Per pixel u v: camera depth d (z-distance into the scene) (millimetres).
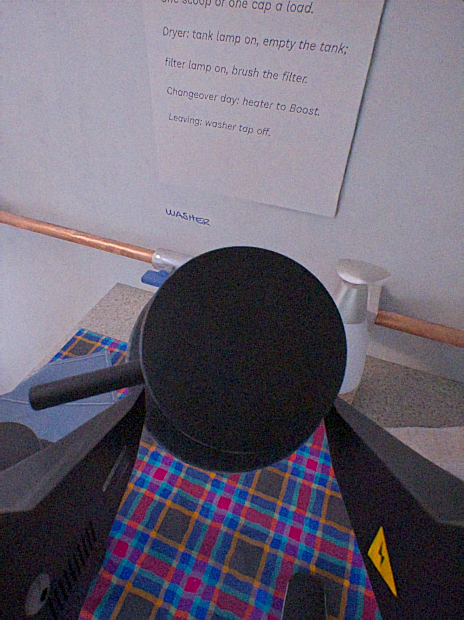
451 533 62
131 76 407
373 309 416
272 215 447
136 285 612
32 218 550
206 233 498
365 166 376
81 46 406
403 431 407
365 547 93
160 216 508
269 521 364
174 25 359
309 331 99
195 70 377
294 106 364
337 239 435
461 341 400
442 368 492
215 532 356
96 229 568
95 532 91
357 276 331
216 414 92
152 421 126
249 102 377
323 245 446
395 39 309
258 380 95
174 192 477
